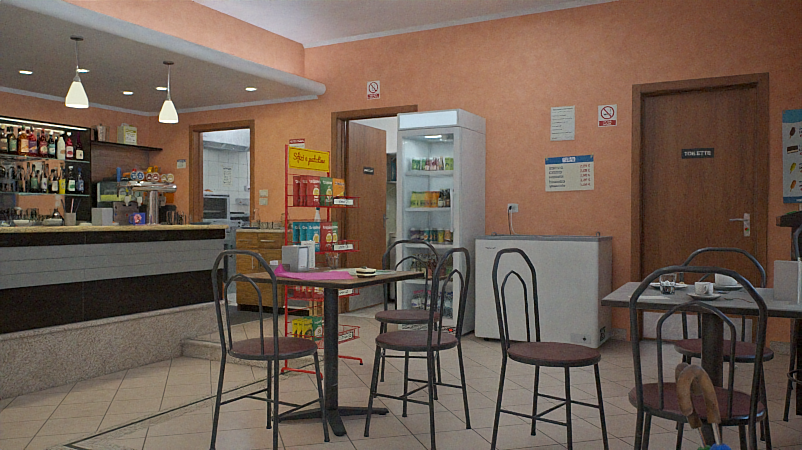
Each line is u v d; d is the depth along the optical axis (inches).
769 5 192.88
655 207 212.70
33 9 161.43
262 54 251.60
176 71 228.94
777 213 192.42
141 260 199.12
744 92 199.99
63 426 141.21
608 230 215.85
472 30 238.46
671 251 210.49
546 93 225.44
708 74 200.94
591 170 218.28
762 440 117.37
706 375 51.47
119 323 191.47
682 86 204.06
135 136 305.50
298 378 162.00
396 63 253.93
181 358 209.62
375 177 293.47
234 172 375.28
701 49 201.81
